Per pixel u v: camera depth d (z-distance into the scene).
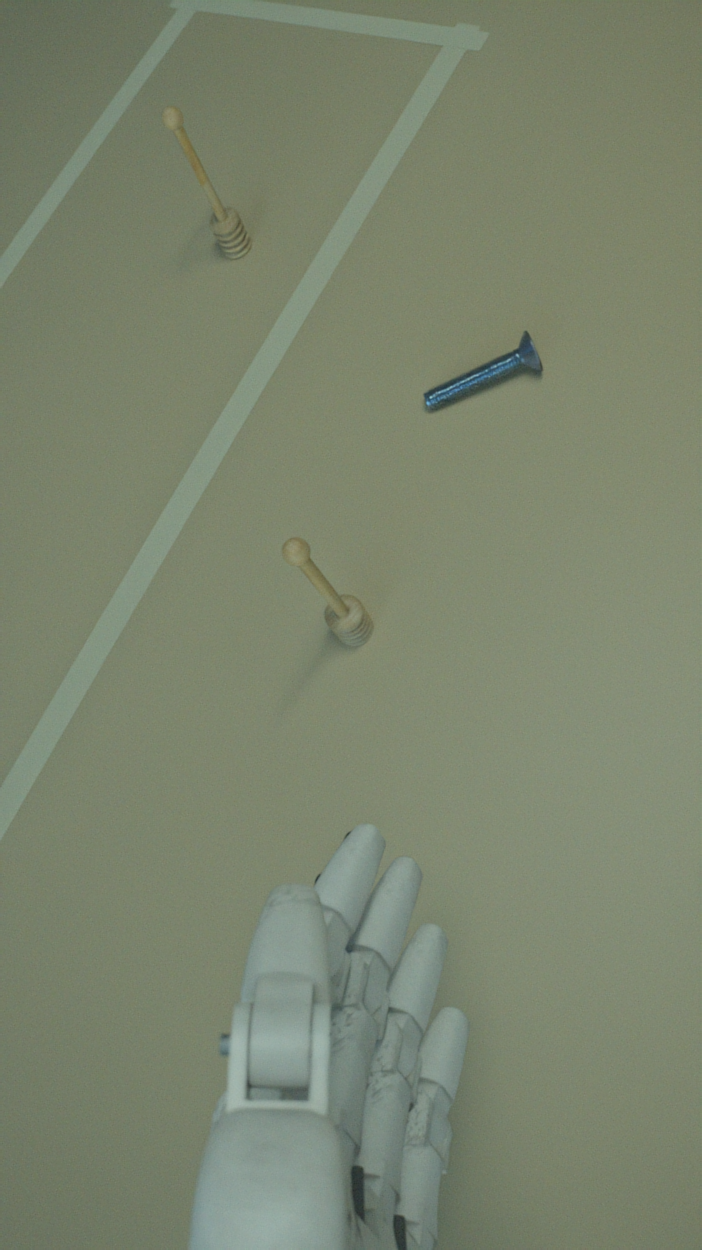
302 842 0.454
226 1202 0.109
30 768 0.506
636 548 0.460
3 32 0.744
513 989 0.407
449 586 0.479
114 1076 0.439
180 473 0.547
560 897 0.415
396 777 0.453
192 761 0.483
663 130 0.542
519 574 0.472
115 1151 0.427
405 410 0.522
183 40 0.681
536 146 0.562
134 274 0.611
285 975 0.140
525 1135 0.387
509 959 0.412
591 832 0.421
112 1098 0.435
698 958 0.392
